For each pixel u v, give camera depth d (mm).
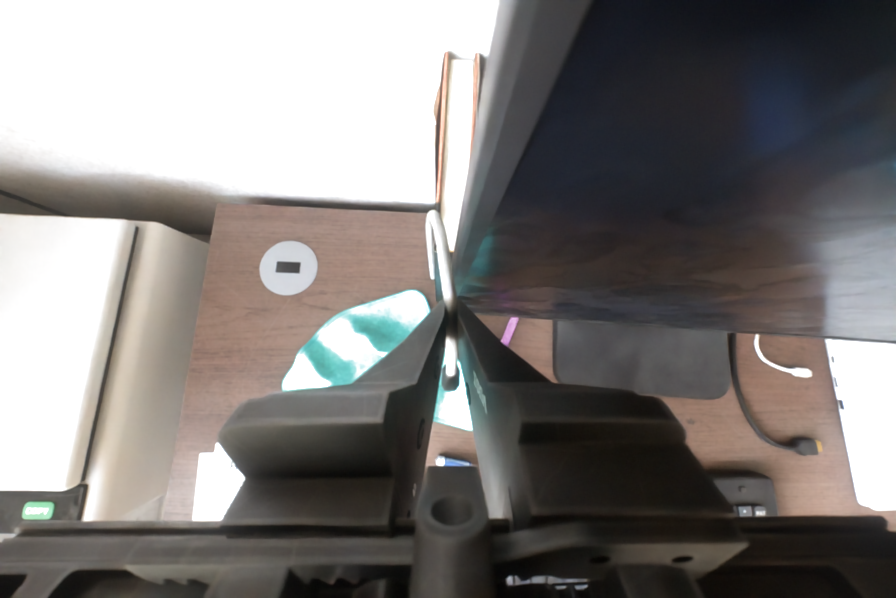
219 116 272
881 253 71
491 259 97
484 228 69
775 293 118
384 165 340
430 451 365
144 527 56
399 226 410
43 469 298
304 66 220
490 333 96
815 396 400
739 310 163
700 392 380
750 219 58
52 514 307
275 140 303
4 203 476
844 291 108
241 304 383
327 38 199
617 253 83
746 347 406
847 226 58
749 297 129
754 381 399
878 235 61
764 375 401
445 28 190
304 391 54
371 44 202
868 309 137
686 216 59
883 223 56
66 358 316
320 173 361
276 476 56
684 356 387
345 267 397
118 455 333
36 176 389
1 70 231
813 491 380
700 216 58
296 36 198
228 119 276
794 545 54
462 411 372
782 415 394
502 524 57
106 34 201
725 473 374
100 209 488
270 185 393
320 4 179
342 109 260
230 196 428
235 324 378
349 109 259
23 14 190
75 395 311
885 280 91
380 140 298
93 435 324
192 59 217
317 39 200
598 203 56
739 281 104
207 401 362
